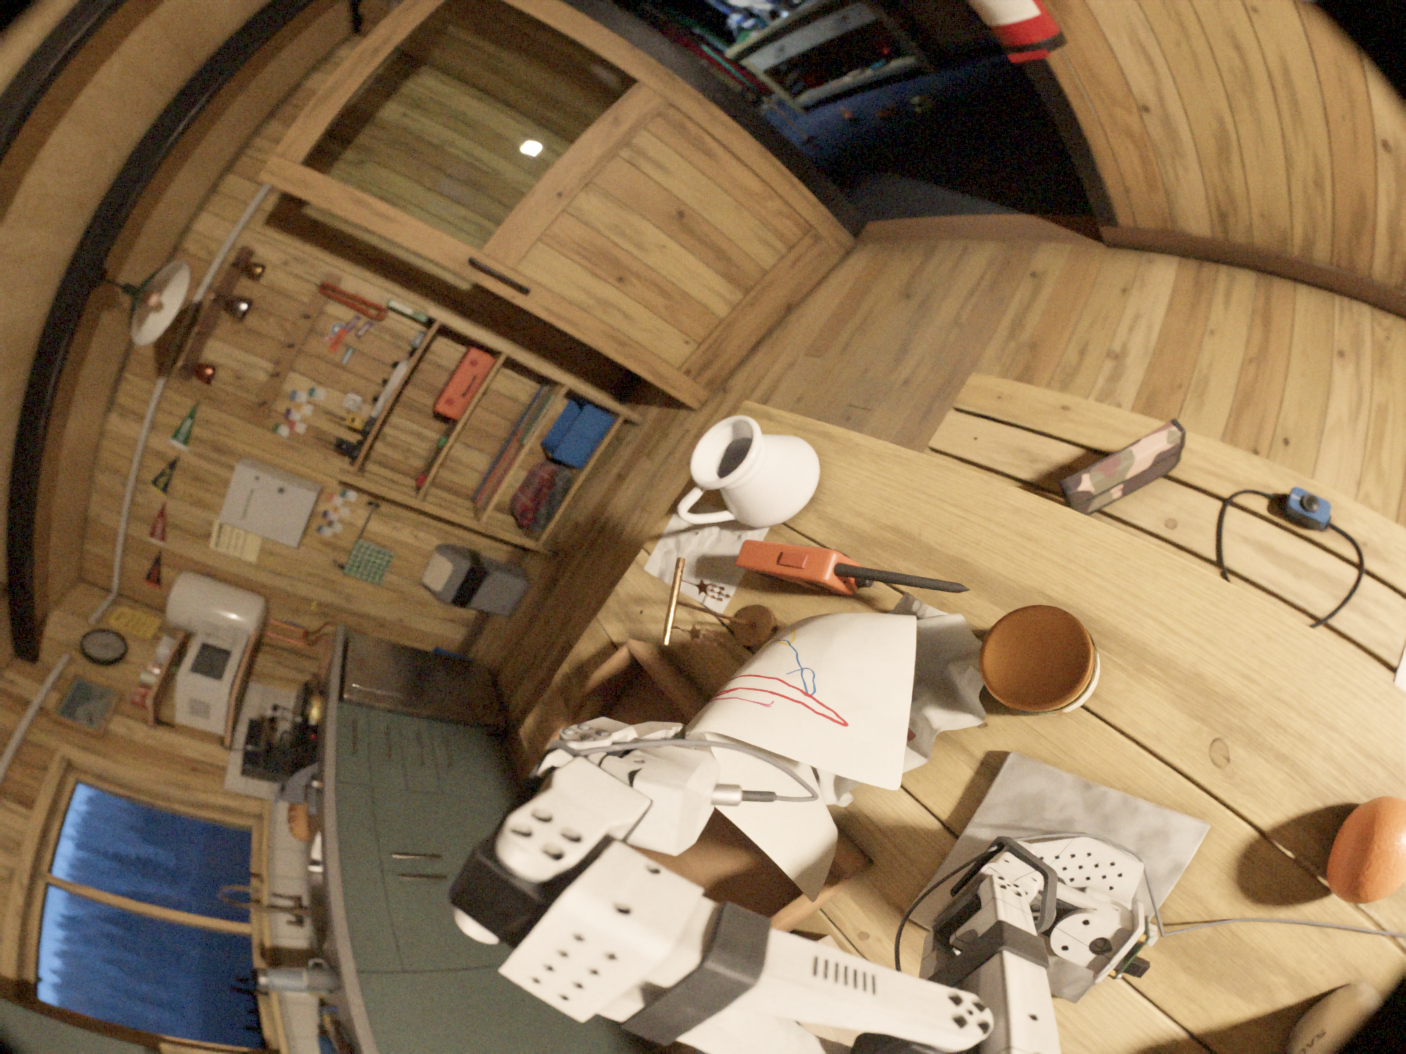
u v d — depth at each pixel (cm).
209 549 200.7
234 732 170.7
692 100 122.8
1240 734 16.5
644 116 124.0
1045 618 23.4
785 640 33.4
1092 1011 13.0
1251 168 33.7
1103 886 17.5
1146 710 22.5
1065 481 48.3
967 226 137.4
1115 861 17.8
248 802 143.2
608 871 10.2
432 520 259.1
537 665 233.3
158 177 81.7
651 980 8.4
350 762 151.2
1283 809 11.6
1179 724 20.3
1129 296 87.5
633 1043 93.0
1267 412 56.1
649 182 143.4
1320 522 25.6
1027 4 31.6
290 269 165.2
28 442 80.0
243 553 211.8
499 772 202.6
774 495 51.0
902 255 157.8
